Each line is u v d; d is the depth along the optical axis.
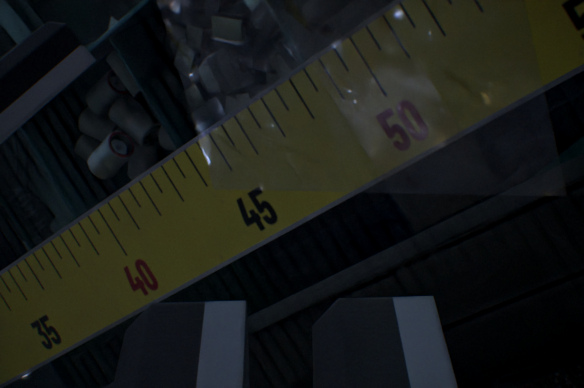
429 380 0.094
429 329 0.102
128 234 0.347
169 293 0.347
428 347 0.099
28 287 0.385
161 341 0.101
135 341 0.103
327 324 0.105
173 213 0.333
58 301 0.379
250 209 0.315
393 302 0.106
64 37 0.227
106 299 0.365
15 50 0.223
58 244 0.368
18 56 0.222
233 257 0.326
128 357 0.101
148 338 0.101
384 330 0.102
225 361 0.097
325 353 0.101
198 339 0.101
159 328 0.103
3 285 0.393
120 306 0.362
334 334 0.102
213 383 0.094
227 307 0.106
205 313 0.105
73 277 0.370
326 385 0.097
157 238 0.341
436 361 0.097
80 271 0.367
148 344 0.100
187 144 0.320
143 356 0.099
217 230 0.325
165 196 0.332
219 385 0.094
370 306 0.106
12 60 0.221
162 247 0.341
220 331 0.102
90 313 0.372
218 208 0.322
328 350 0.101
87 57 0.228
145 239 0.344
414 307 0.105
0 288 0.395
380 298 0.107
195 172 0.322
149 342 0.101
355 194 0.293
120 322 0.365
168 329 0.103
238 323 0.103
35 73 0.222
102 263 0.359
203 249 0.331
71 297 0.374
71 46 0.227
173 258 0.340
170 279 0.344
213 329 0.102
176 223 0.334
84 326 0.376
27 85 0.221
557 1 0.243
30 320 0.392
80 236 0.360
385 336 0.101
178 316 0.105
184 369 0.096
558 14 0.244
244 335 0.101
